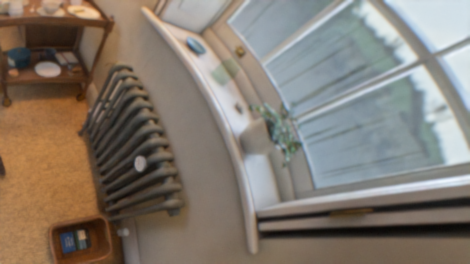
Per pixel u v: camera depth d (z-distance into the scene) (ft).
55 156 4.018
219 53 1.089
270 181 0.954
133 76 1.890
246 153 0.976
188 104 1.437
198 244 1.741
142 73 1.992
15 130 4.084
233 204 1.173
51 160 4.008
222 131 1.057
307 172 0.626
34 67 3.434
